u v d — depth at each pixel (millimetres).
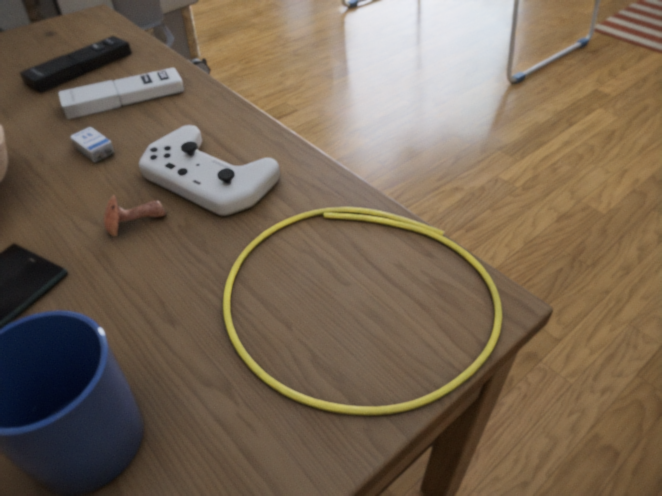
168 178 550
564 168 1278
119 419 332
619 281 1026
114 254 502
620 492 751
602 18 1887
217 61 1679
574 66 1638
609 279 1030
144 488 351
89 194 564
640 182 1238
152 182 578
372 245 508
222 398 396
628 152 1321
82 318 330
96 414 307
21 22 1211
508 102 1492
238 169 554
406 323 443
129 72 754
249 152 616
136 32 847
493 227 1135
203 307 457
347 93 1534
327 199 556
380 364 416
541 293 1007
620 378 878
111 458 338
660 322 957
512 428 819
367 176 1262
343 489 350
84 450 314
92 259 498
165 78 699
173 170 553
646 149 1330
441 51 1716
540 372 887
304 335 436
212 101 696
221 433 377
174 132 603
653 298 996
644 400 850
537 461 783
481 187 1230
